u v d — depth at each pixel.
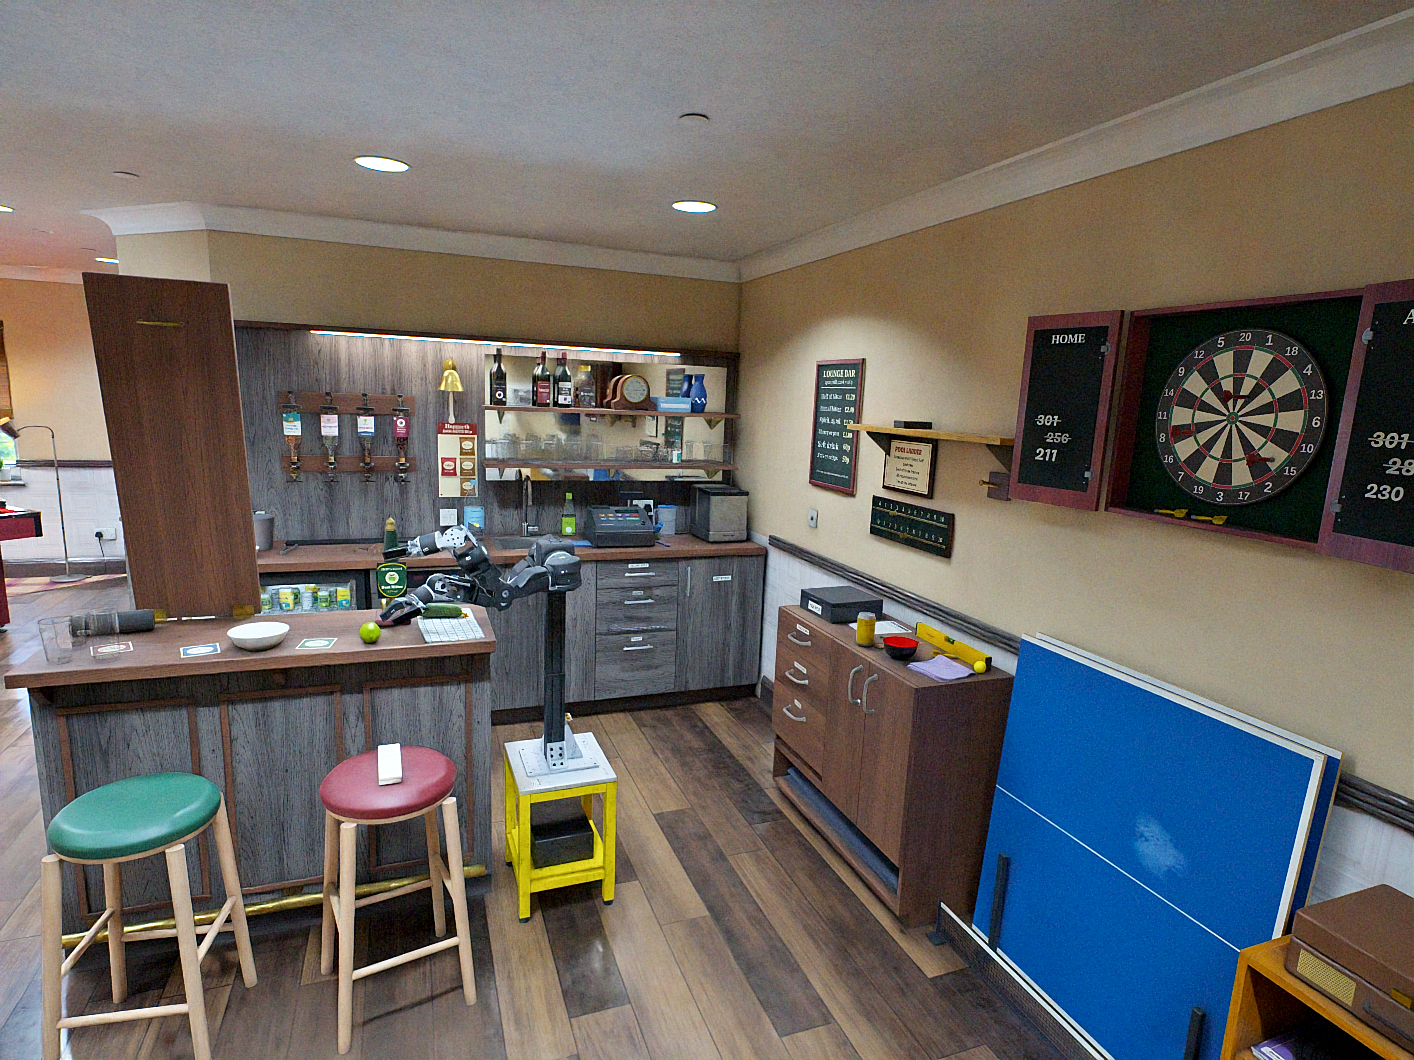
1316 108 1.708
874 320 3.352
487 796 2.616
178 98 2.229
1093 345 2.132
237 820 2.347
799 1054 2.098
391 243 3.953
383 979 2.298
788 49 1.749
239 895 2.179
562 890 2.742
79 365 6.374
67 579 6.391
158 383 2.270
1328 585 1.718
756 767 3.716
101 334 2.182
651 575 4.167
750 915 2.652
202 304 2.240
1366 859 1.663
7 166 3.072
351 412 3.991
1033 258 2.497
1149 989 1.992
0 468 6.358
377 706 2.434
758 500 4.518
